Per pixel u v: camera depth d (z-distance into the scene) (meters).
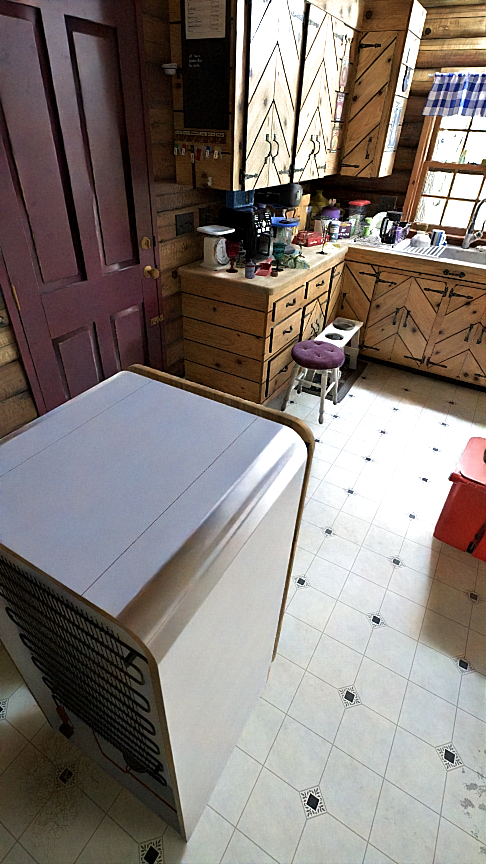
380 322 3.281
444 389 3.281
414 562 1.948
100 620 0.691
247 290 2.322
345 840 1.177
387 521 2.147
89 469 0.744
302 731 1.386
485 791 1.277
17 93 1.443
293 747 1.349
